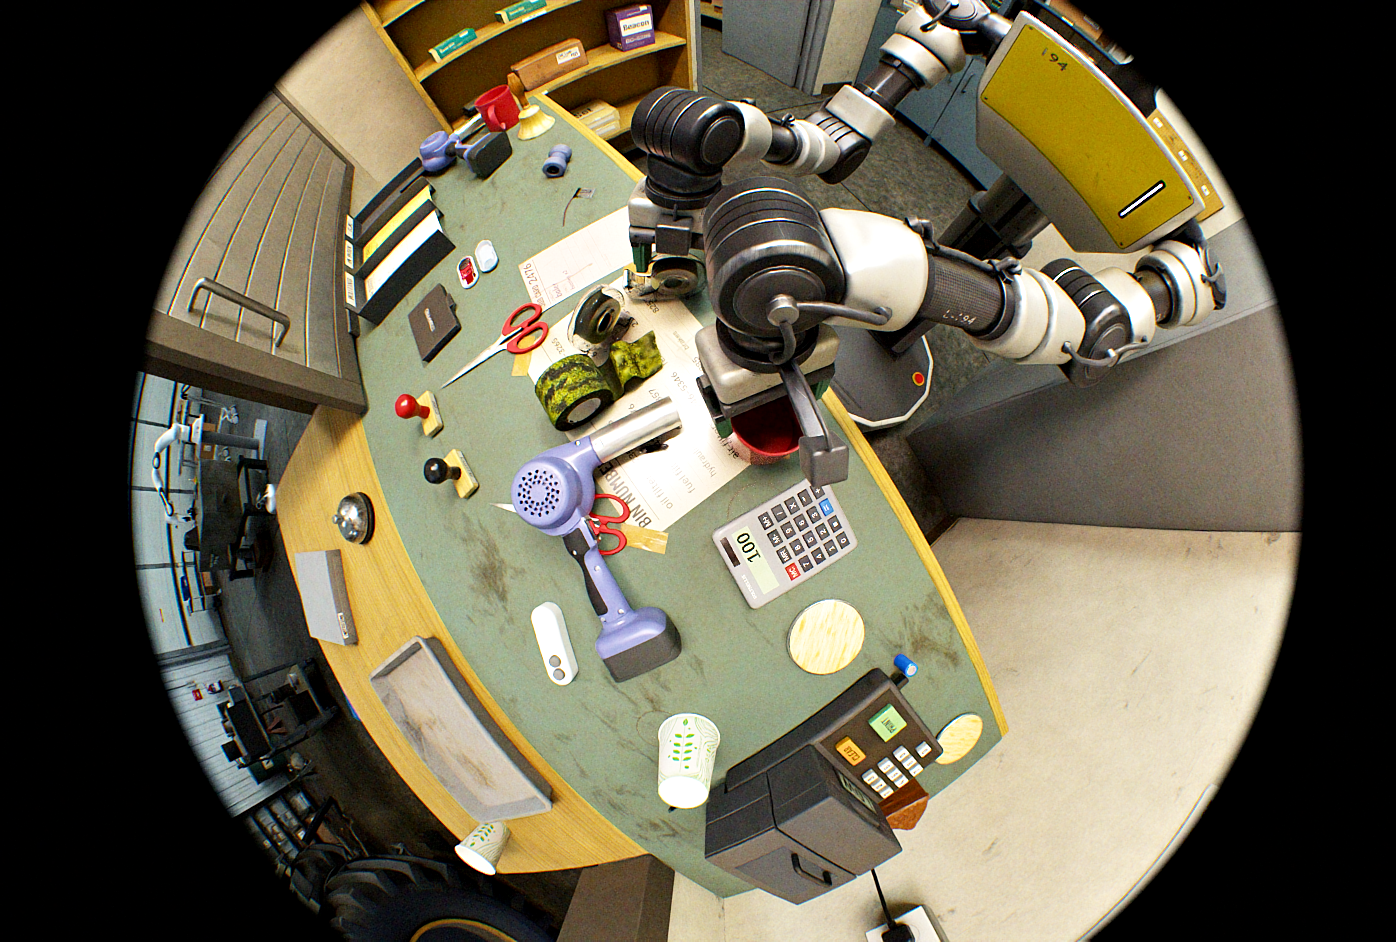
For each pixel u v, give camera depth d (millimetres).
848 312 160
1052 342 179
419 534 413
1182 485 285
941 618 411
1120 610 371
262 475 1356
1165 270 116
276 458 1364
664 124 185
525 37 498
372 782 1245
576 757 399
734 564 394
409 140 621
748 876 245
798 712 405
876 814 295
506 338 426
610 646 337
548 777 396
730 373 235
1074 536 652
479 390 423
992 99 178
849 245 155
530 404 422
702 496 417
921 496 1369
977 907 136
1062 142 149
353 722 1278
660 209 272
